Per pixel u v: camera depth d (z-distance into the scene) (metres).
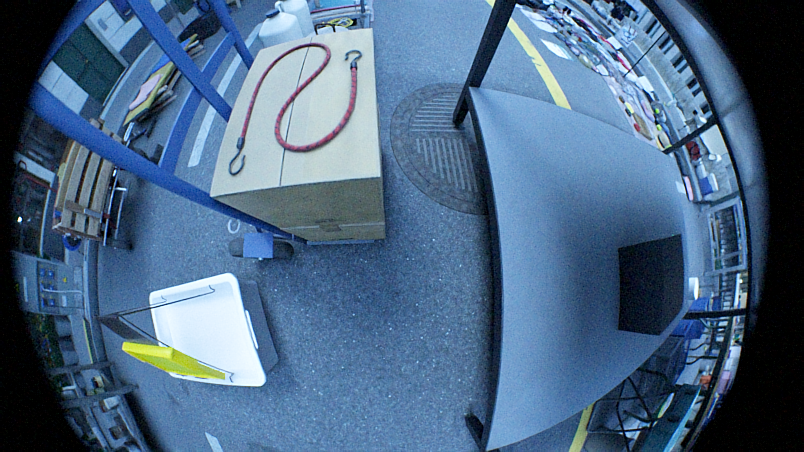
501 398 0.395
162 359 0.295
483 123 0.581
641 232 0.500
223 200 0.270
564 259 0.484
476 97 0.607
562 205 0.522
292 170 0.255
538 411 0.371
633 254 0.410
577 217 0.514
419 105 0.869
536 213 0.516
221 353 0.528
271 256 0.480
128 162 0.114
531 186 0.534
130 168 0.120
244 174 0.255
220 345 0.536
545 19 1.267
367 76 0.295
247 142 0.268
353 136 0.266
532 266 0.482
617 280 0.460
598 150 0.581
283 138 0.268
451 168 0.795
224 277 0.533
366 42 0.321
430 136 0.829
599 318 0.434
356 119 0.273
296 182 0.252
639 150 0.607
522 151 0.561
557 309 0.451
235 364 0.522
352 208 0.373
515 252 0.491
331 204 0.342
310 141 0.265
